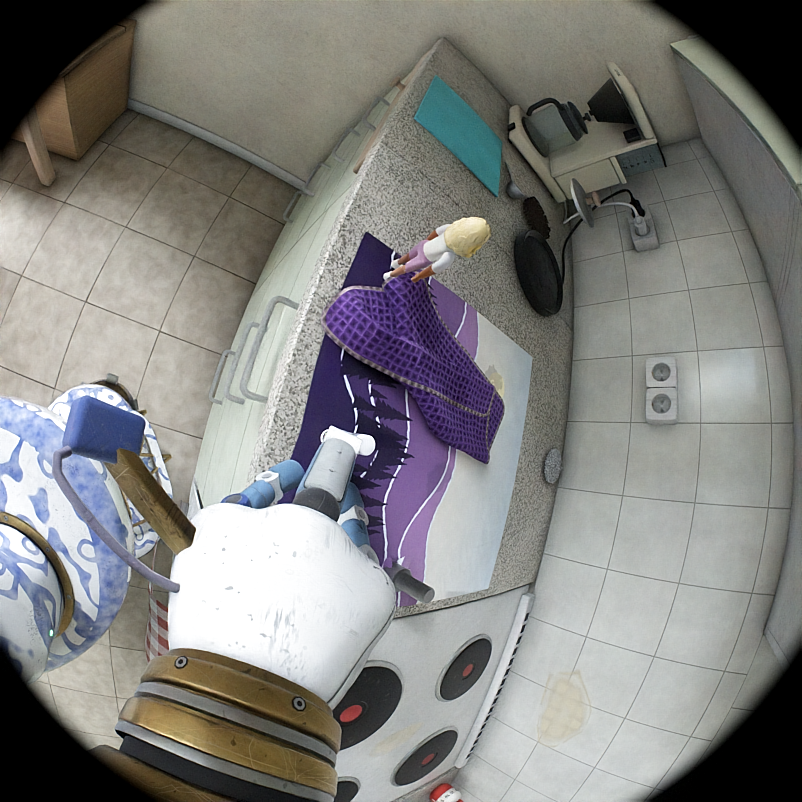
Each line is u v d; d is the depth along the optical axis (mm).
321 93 701
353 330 304
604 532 517
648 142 422
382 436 338
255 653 59
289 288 480
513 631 541
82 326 680
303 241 552
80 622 174
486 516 458
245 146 932
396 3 387
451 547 408
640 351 562
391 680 336
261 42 494
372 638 85
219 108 733
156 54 437
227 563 76
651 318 553
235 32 442
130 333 794
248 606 68
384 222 345
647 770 201
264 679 53
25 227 474
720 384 410
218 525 87
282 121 817
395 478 348
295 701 50
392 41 507
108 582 212
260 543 83
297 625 68
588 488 575
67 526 190
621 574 459
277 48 524
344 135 611
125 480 74
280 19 424
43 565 150
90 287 686
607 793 216
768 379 329
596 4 254
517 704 476
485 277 469
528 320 554
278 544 83
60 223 570
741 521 316
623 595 438
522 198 587
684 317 491
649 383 499
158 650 281
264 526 88
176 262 881
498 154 533
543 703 439
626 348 589
